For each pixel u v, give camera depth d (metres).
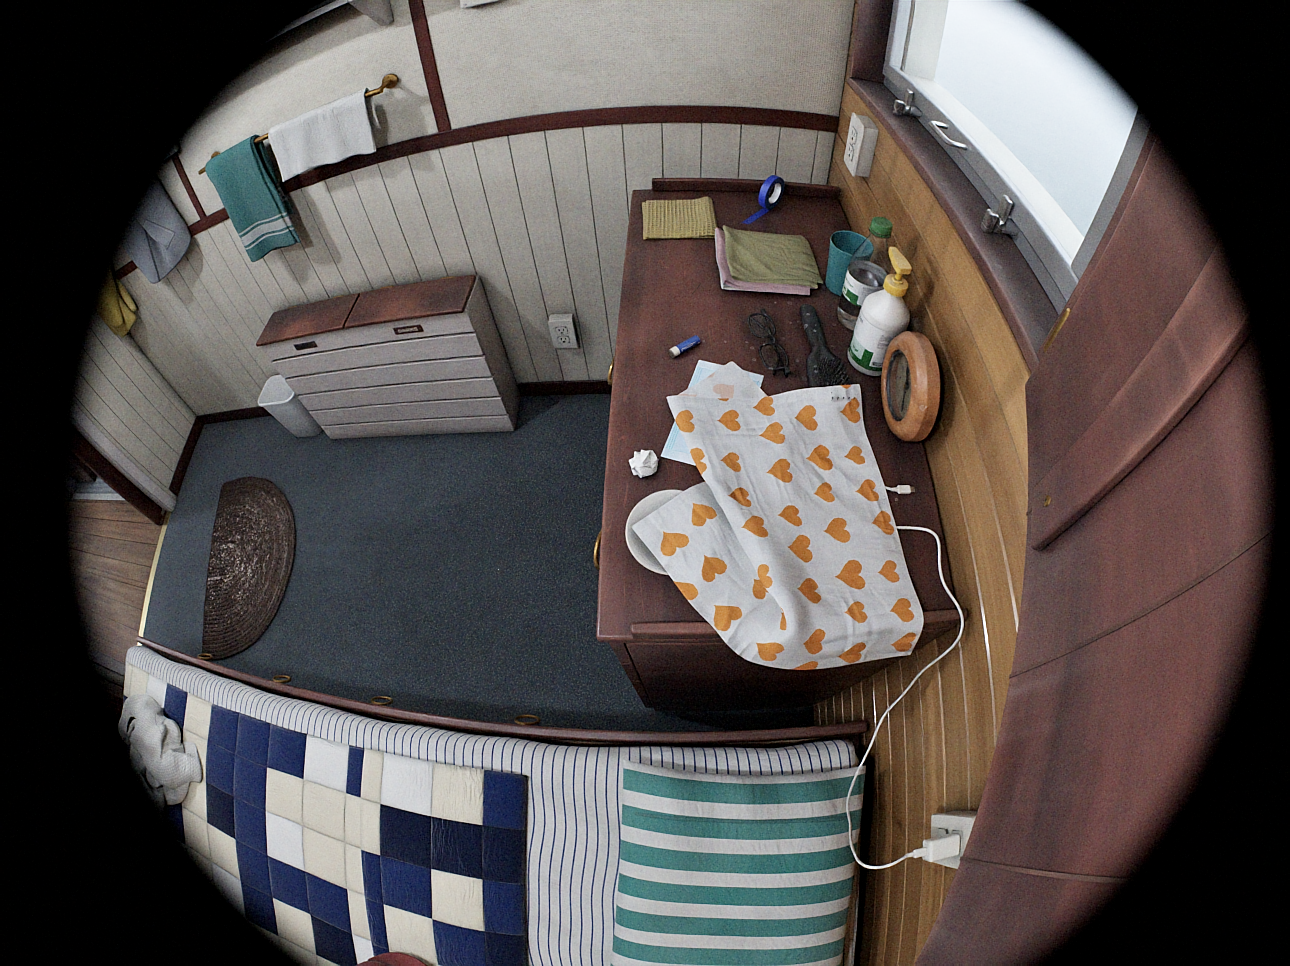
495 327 1.538
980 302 0.544
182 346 1.418
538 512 1.645
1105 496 0.211
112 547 1.564
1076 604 0.214
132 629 1.383
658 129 1.007
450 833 0.730
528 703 1.376
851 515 0.680
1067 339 0.287
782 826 0.689
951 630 0.638
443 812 0.750
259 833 0.685
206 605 1.461
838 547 0.655
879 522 0.672
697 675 0.840
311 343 1.337
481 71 0.833
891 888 0.667
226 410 1.814
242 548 1.575
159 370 1.504
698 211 0.995
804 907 0.609
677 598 0.642
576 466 1.719
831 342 0.830
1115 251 0.218
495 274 1.375
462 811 0.753
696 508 0.664
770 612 0.608
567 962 0.641
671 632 0.594
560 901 0.704
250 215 0.945
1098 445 0.216
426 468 1.726
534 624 1.482
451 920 0.640
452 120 0.936
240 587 1.503
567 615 1.495
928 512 0.688
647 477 0.718
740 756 0.847
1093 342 0.248
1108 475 0.201
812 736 0.912
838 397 0.729
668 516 0.662
